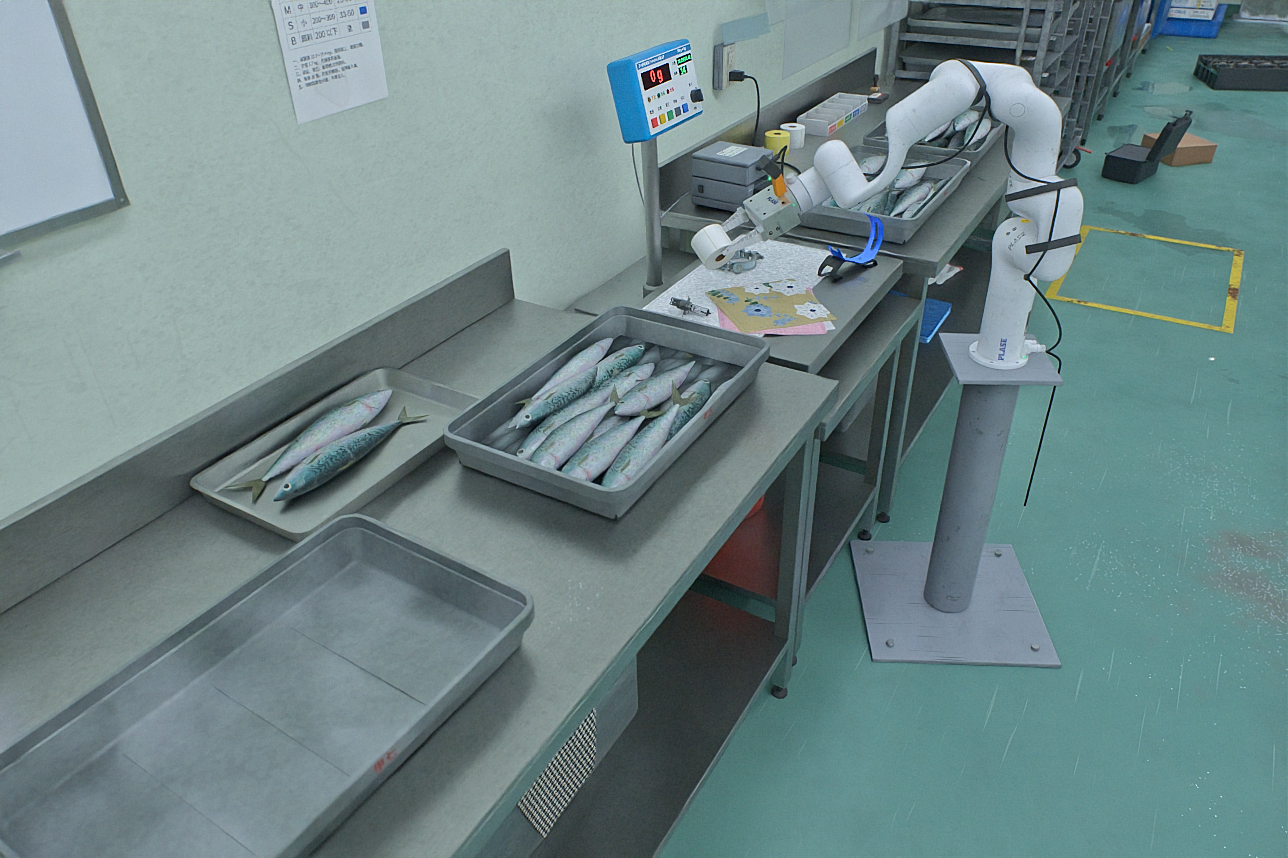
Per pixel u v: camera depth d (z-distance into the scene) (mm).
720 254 1994
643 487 1465
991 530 2716
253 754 1079
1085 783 1999
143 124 1301
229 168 1435
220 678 1178
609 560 1355
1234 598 2461
